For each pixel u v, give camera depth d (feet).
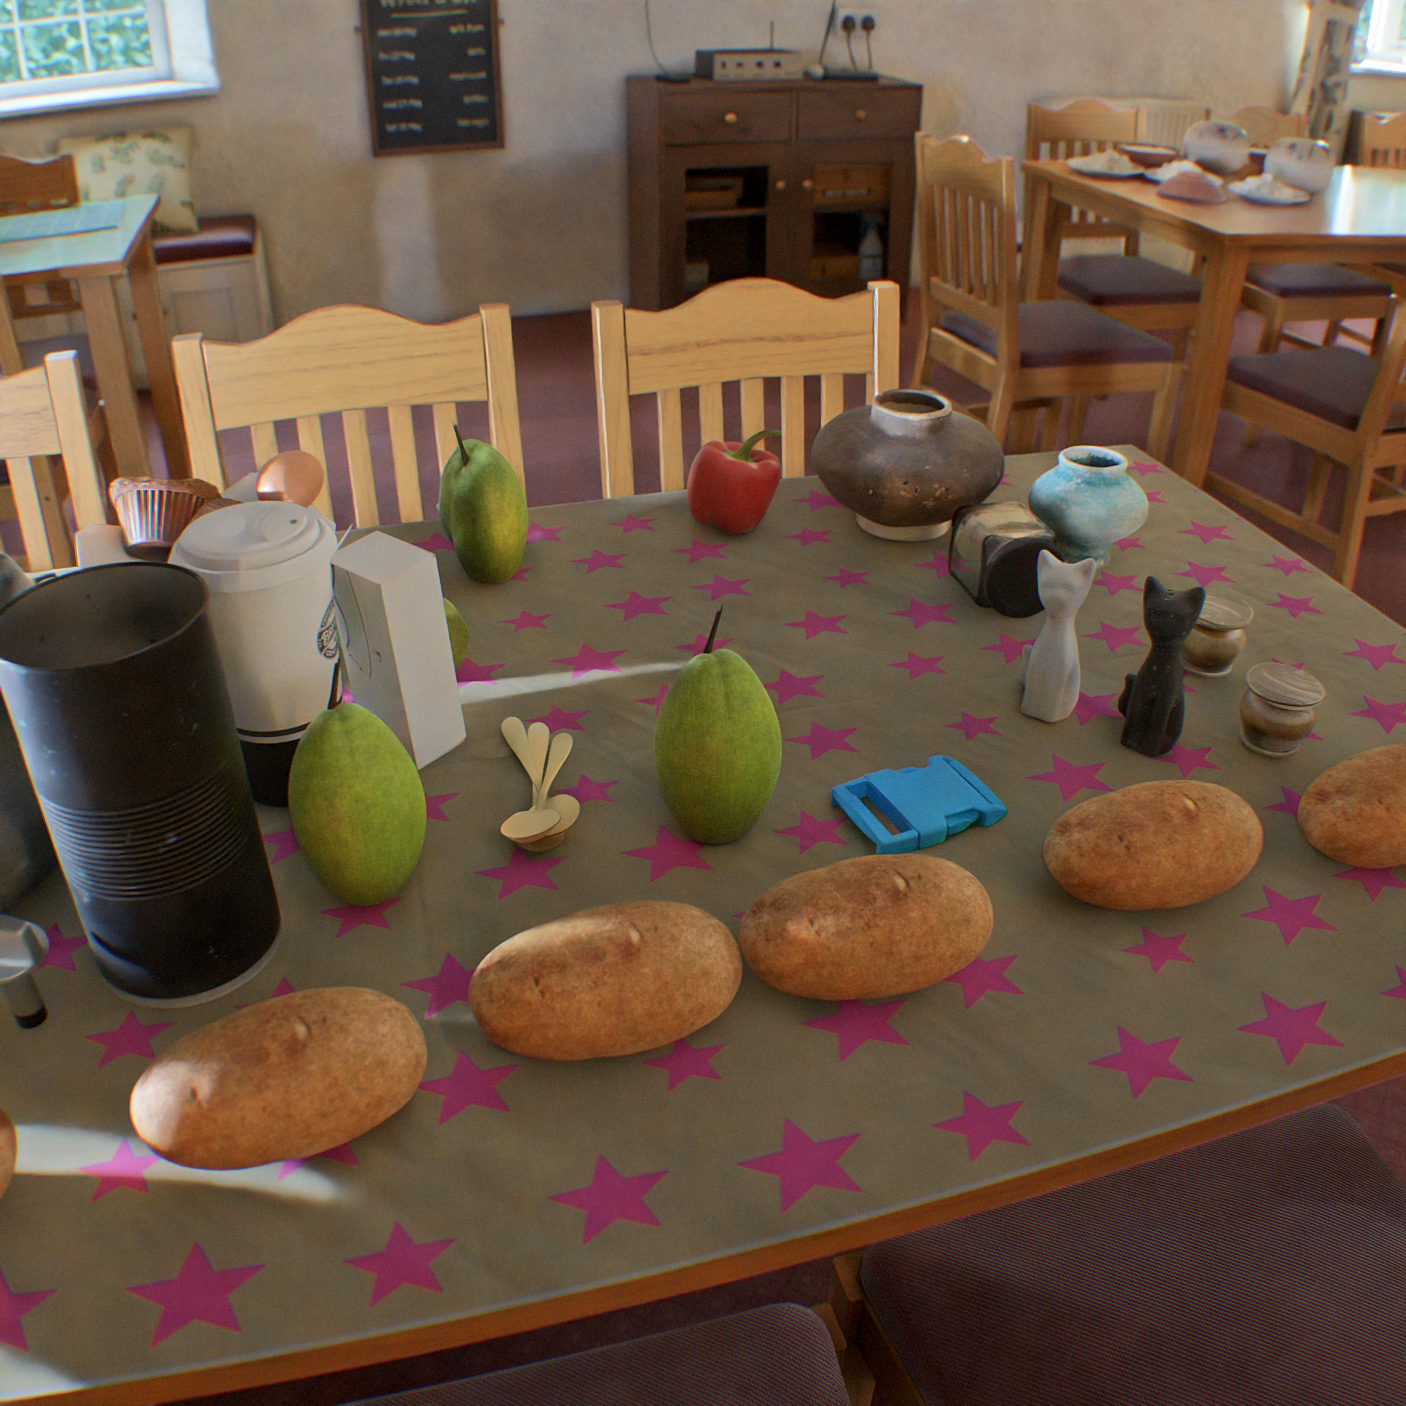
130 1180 1.700
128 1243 1.611
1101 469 3.181
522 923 2.178
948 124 14.468
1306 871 2.279
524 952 1.847
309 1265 1.598
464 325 4.344
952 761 2.543
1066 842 2.113
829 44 13.611
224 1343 1.493
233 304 11.960
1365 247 7.803
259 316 12.093
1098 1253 2.599
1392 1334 2.374
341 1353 1.526
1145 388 8.560
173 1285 1.560
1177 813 2.114
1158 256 16.147
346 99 12.553
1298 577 3.324
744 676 2.196
